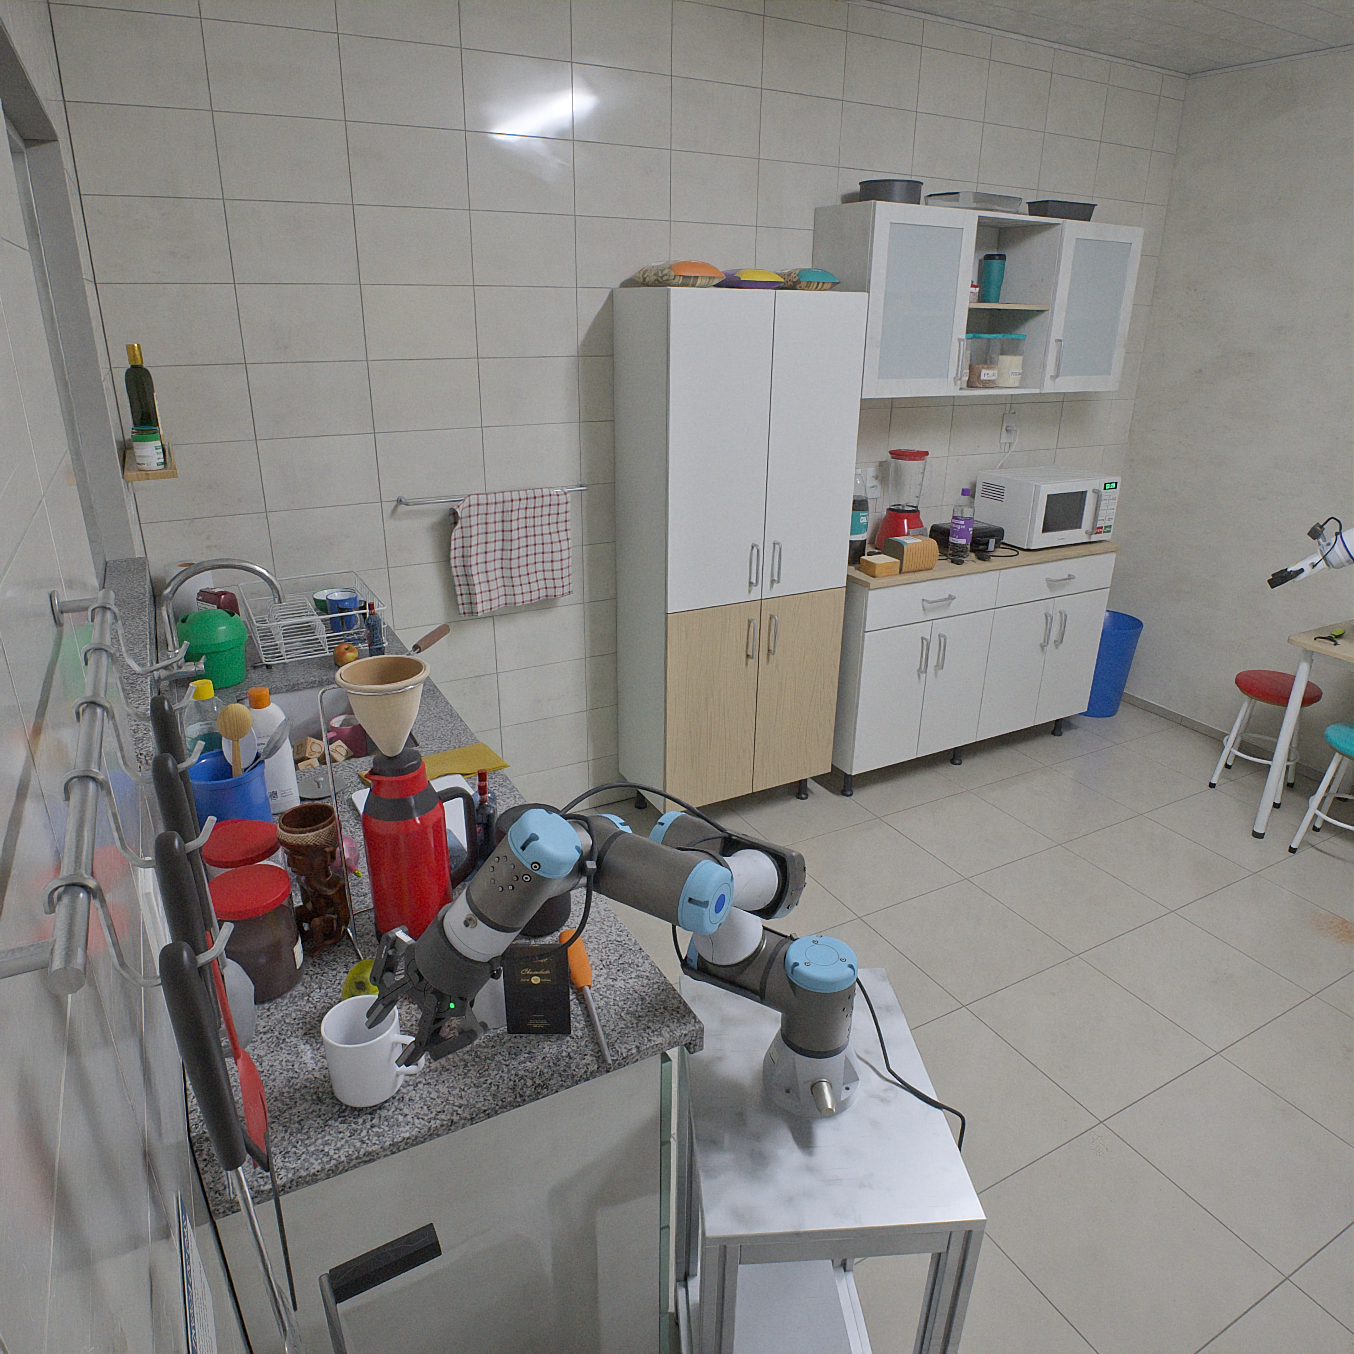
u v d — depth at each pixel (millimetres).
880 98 3071
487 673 3089
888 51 3028
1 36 1047
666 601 2894
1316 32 3047
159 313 2315
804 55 2896
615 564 3182
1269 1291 1745
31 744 518
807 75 2923
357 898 1415
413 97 2424
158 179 2220
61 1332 343
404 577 2847
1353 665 2936
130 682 1359
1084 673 3936
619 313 2843
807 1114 1172
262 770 1477
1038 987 2572
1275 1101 2187
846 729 3435
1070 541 3654
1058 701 3913
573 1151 1146
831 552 3132
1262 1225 1879
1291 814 3477
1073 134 3507
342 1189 995
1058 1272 1790
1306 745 3749
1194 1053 2337
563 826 816
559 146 2642
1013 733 4132
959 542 3435
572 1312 1253
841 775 3742
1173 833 3345
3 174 812
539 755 3290
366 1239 1034
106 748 858
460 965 818
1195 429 3943
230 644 2141
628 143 2731
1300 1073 2269
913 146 3195
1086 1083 2246
